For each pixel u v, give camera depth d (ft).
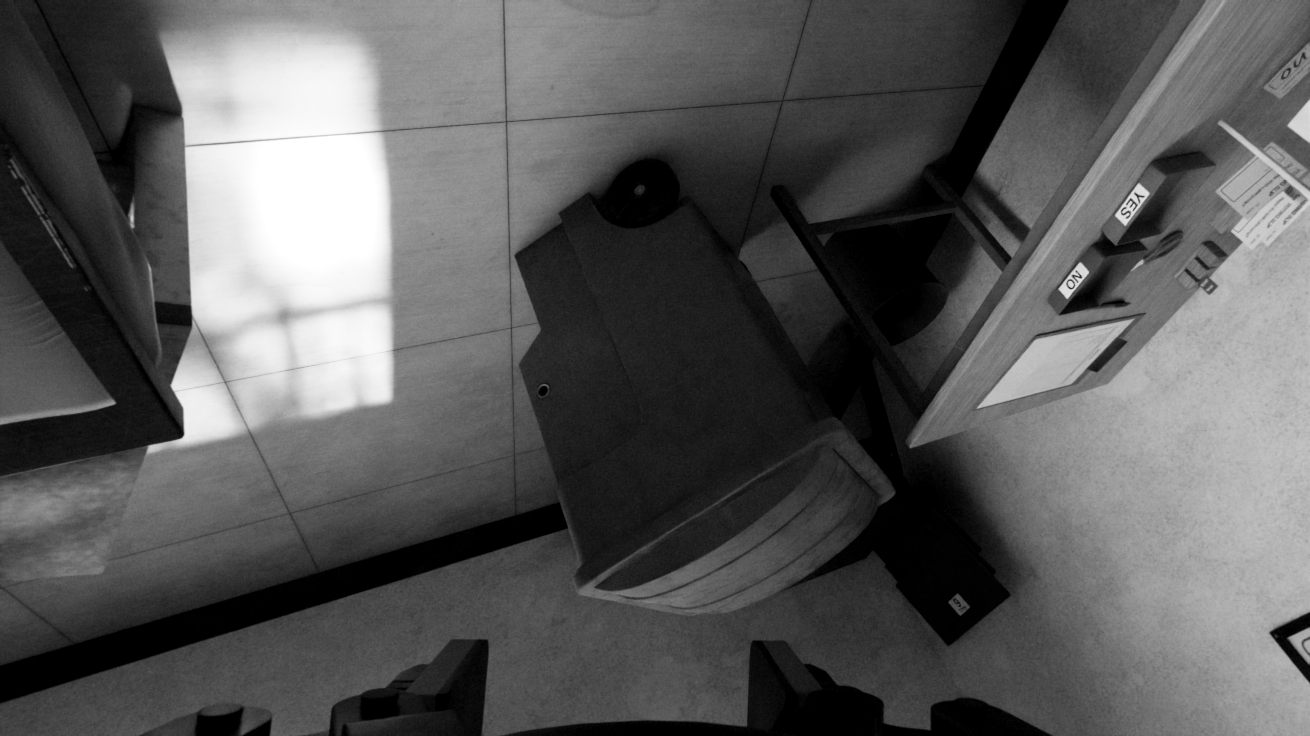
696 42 4.835
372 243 4.953
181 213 3.444
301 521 6.931
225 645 7.152
